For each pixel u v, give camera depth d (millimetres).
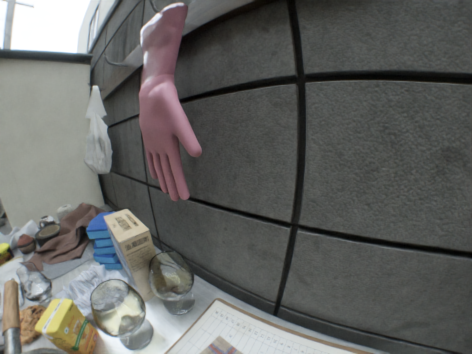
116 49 452
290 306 239
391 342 126
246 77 208
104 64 548
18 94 386
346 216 167
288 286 234
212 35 222
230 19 197
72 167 653
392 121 120
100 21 2081
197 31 227
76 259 341
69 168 640
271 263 247
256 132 219
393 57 101
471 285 67
